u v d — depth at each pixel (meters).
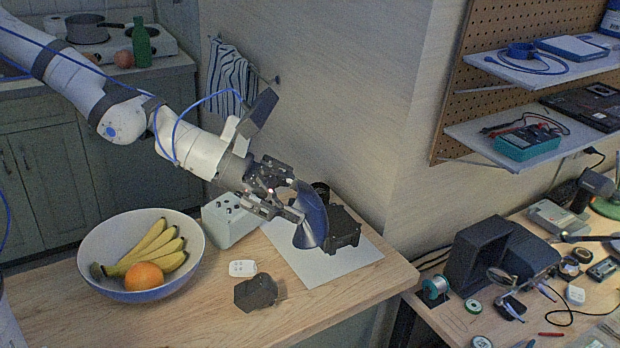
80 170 2.044
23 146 1.860
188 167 0.750
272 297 0.919
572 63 0.965
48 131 1.884
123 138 0.721
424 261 1.288
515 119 1.118
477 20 0.926
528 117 1.132
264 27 1.457
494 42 0.992
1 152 1.816
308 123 1.376
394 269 1.073
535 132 0.980
